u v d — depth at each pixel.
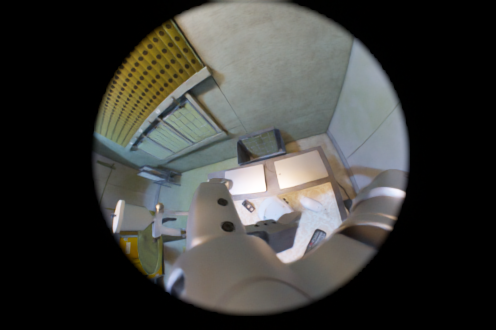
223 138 1.192
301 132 1.222
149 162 1.463
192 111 0.755
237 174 0.467
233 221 0.056
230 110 0.858
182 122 0.834
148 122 0.702
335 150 1.097
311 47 0.418
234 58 0.489
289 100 0.806
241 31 0.354
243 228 0.055
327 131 1.202
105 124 0.564
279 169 0.405
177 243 1.271
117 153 1.052
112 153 1.018
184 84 0.532
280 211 0.278
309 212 0.306
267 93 0.741
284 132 1.202
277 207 0.286
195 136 1.034
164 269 1.074
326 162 0.358
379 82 0.306
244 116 0.939
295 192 0.358
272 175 0.423
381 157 0.449
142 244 0.507
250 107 0.853
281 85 0.681
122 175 1.319
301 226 0.295
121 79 0.363
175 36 0.300
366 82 0.396
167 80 0.498
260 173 0.428
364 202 0.051
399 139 0.289
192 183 1.743
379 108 0.377
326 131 1.227
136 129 0.780
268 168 0.444
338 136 0.980
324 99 0.782
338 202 0.280
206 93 0.678
